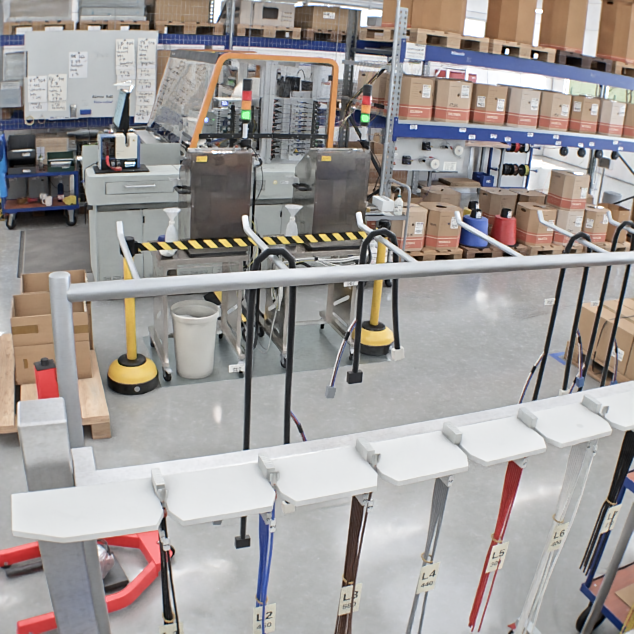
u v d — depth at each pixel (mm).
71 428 1027
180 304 4284
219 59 5186
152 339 4451
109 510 487
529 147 10278
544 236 7347
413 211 6591
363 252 1324
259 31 8264
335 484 545
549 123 6877
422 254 6756
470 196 10308
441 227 6764
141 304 5309
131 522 477
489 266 1230
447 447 608
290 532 2972
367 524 3063
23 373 3665
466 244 7064
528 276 6761
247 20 7699
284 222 5620
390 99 6000
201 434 3662
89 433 3556
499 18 6287
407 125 6213
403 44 5880
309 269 1100
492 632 2459
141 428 3659
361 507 602
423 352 4875
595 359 4634
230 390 4148
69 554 552
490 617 2537
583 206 7416
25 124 7138
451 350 4942
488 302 5951
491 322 5514
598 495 3347
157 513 490
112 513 484
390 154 6260
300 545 2894
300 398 4126
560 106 7124
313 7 7933
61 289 941
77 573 563
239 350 4350
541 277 6768
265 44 7873
